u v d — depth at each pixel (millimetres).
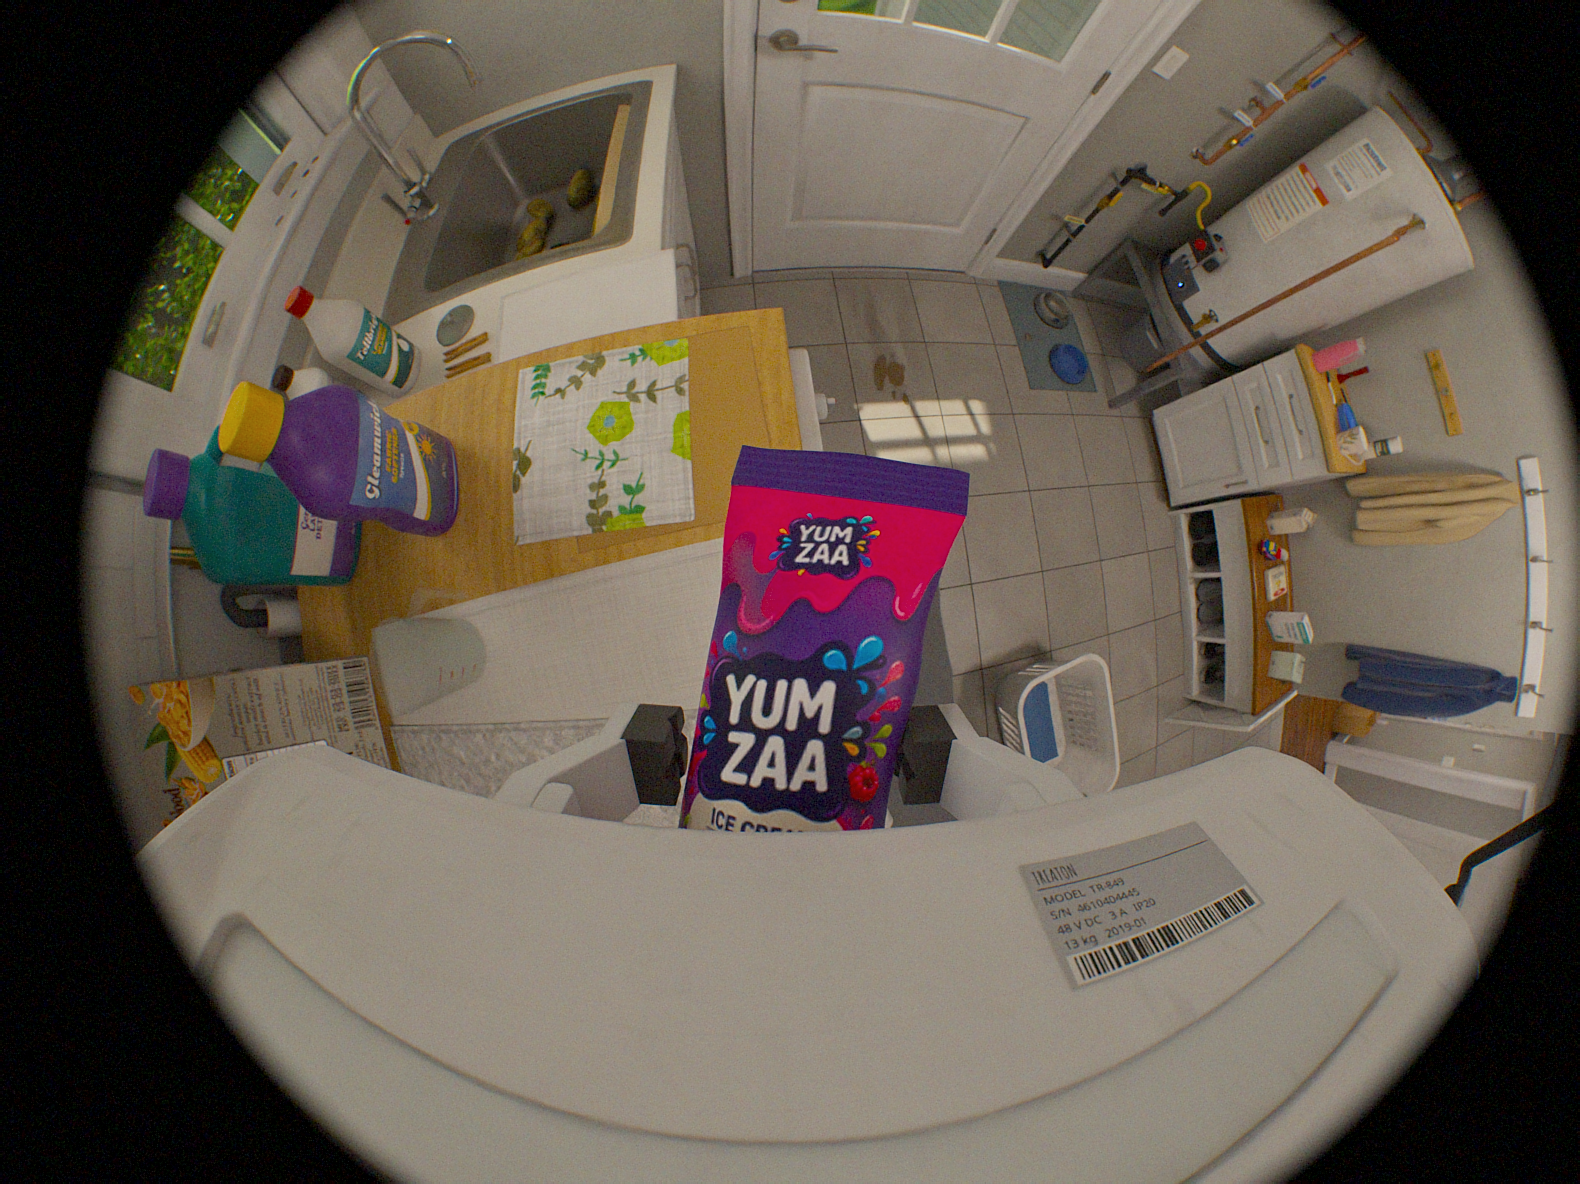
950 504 103
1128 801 52
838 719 80
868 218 1226
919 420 1521
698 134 756
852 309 1498
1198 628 1634
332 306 245
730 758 79
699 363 398
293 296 181
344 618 323
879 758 82
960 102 723
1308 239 548
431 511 309
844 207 1154
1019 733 1274
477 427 361
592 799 71
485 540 362
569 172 669
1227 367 1201
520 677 364
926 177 1027
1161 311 1213
